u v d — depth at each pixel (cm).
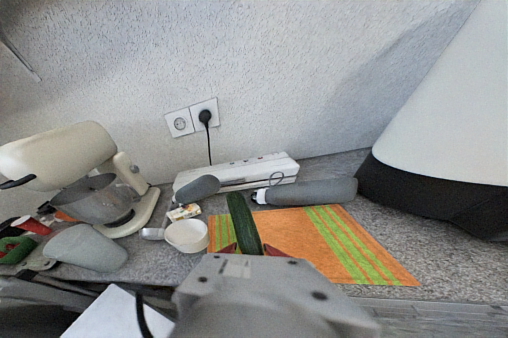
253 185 47.8
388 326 71.7
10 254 53.0
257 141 51.5
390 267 23.7
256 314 5.2
